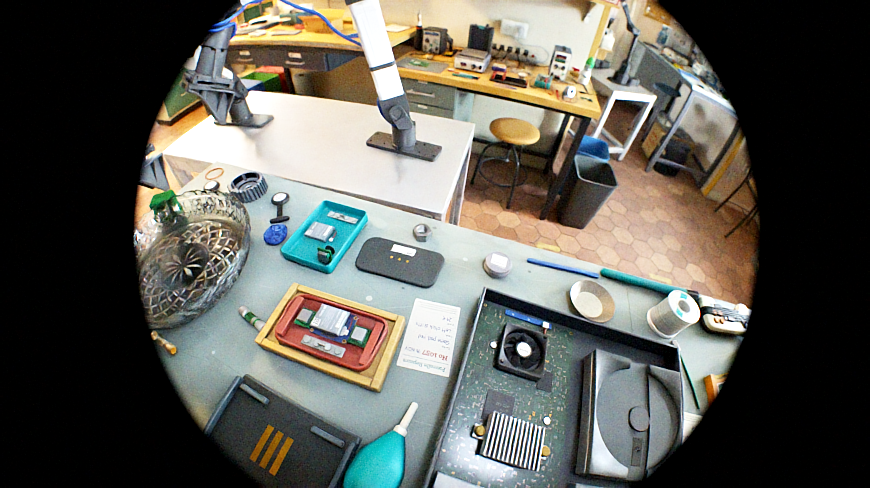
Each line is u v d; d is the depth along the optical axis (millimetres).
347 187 603
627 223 1939
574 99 1325
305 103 876
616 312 426
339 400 314
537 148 2170
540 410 315
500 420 281
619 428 277
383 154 700
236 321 363
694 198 2273
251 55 1567
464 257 476
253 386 295
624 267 1657
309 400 310
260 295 394
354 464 240
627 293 452
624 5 1651
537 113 1976
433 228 515
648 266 1678
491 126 1676
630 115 3425
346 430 282
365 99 2293
